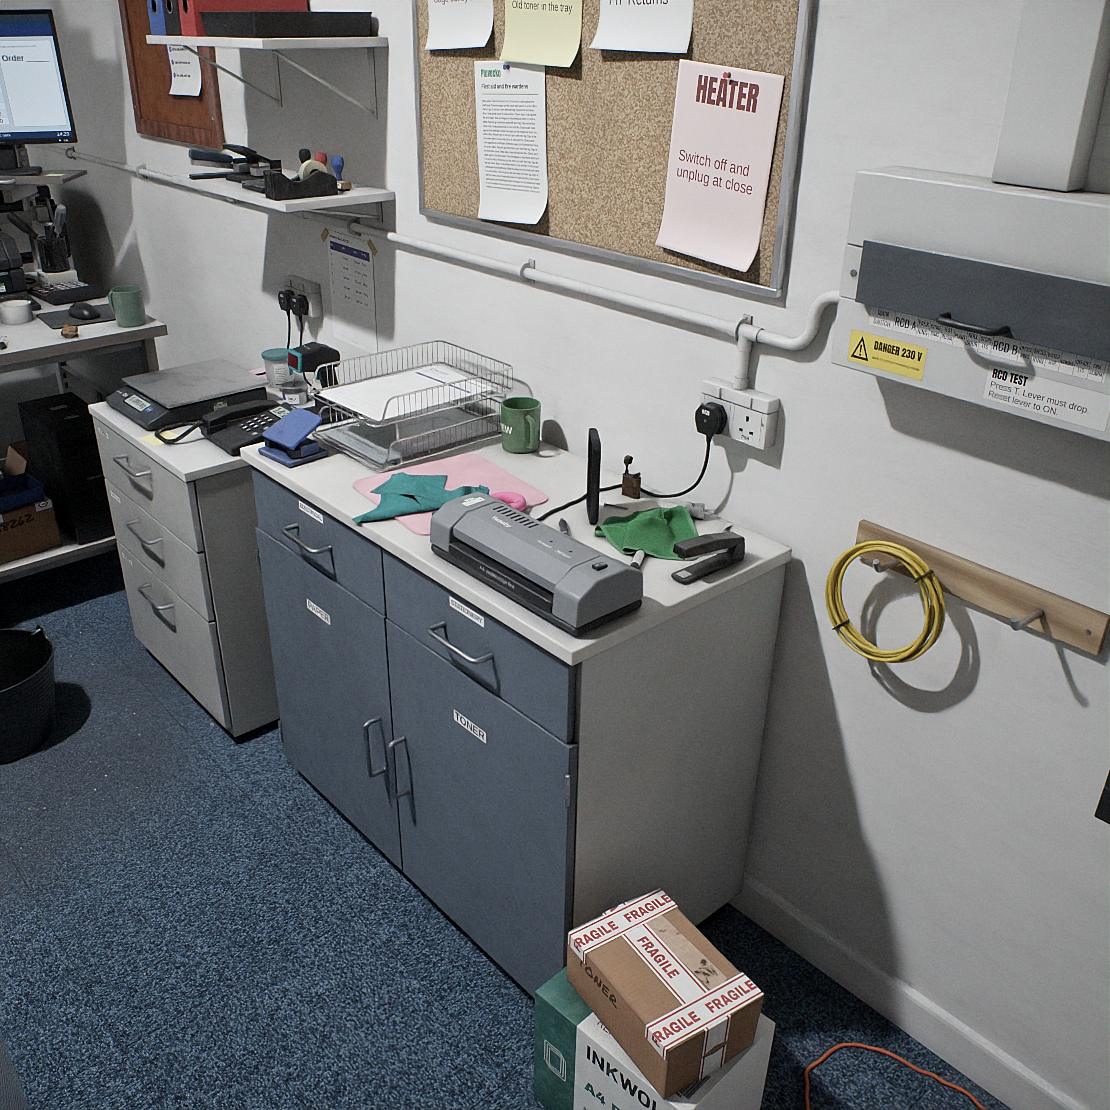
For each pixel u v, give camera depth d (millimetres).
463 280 2290
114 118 3472
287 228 2806
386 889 2236
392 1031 1921
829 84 1498
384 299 2550
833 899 1992
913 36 1384
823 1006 1980
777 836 2059
